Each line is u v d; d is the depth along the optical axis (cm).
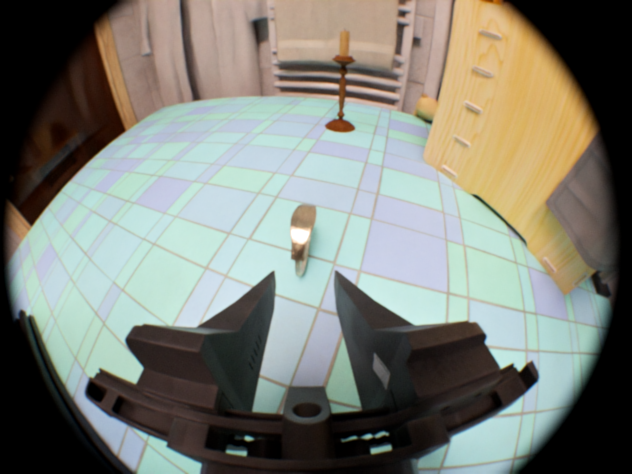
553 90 8.9
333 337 16.0
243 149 33.7
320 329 16.4
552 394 8.8
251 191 26.6
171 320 16.3
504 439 8.0
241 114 45.3
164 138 41.2
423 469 8.5
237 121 42.4
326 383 13.8
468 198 26.4
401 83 49.7
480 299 17.1
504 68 12.7
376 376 6.6
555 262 16.5
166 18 40.6
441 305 17.2
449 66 18.8
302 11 37.8
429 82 51.4
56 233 23.5
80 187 33.0
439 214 24.2
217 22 42.3
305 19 40.0
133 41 49.2
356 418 5.0
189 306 17.3
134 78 63.5
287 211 24.3
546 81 9.0
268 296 10.4
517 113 14.7
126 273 19.1
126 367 12.9
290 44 46.8
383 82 51.2
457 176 27.4
